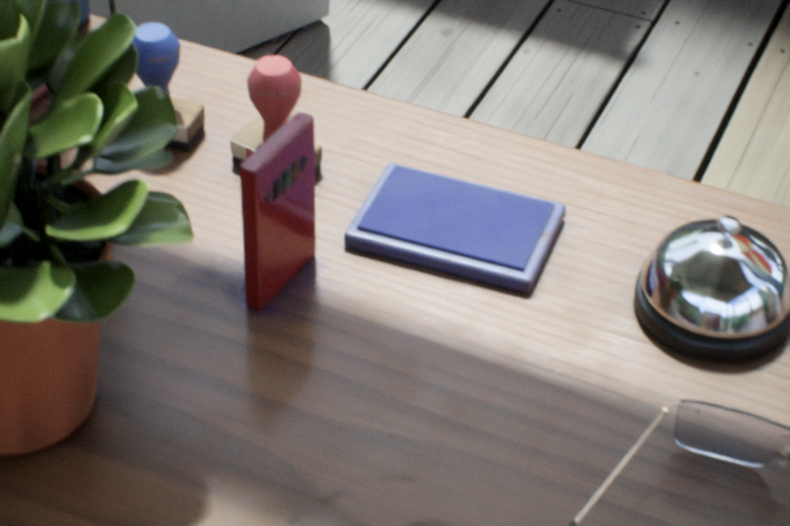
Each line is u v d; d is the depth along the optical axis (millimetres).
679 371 813
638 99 2496
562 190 928
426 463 761
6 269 651
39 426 746
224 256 876
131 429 774
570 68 2559
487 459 764
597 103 2484
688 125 2445
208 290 854
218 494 743
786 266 825
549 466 761
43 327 694
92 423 777
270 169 794
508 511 739
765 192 2318
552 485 752
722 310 803
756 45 2626
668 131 2431
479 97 2502
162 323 833
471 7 2697
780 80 2547
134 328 830
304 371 808
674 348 826
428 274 868
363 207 895
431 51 2589
